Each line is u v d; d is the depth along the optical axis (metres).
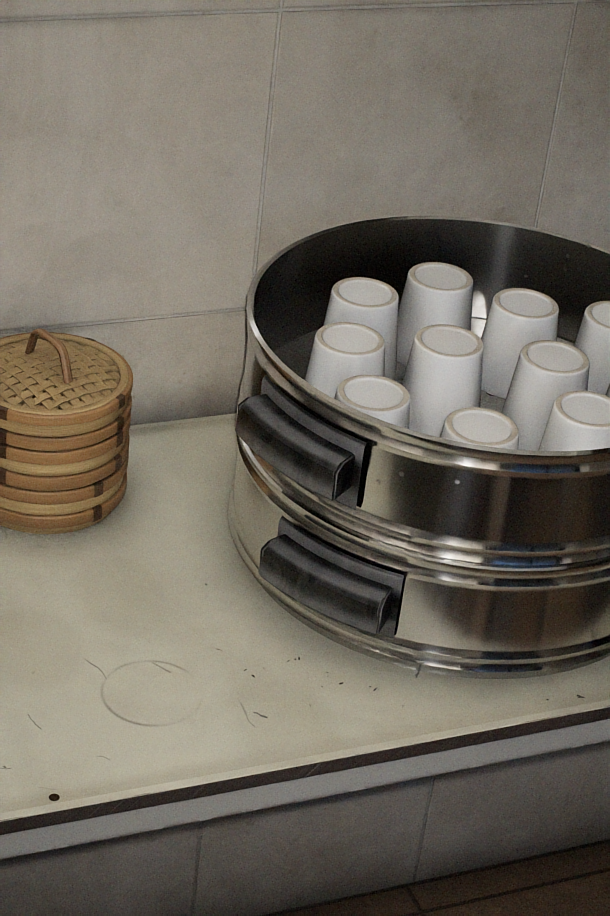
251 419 1.489
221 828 2.186
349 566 1.497
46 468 1.604
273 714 1.472
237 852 2.219
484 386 1.686
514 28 1.741
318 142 1.731
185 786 1.393
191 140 1.681
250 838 2.214
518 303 1.670
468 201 1.830
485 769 2.303
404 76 1.726
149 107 1.648
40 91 1.602
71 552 1.627
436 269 1.711
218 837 2.193
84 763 1.402
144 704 1.466
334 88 1.706
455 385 1.582
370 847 2.303
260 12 1.639
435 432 1.601
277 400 1.493
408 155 1.775
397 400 1.504
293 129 1.714
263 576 1.532
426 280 1.690
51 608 1.557
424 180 1.797
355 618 1.486
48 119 1.619
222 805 1.423
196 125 1.675
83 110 1.626
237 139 1.698
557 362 1.584
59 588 1.582
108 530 1.660
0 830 1.346
